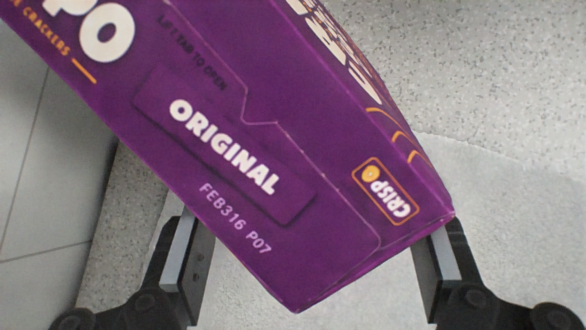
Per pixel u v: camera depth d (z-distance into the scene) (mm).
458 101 388
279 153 121
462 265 128
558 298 363
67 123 381
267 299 403
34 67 331
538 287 365
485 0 387
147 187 434
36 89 338
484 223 375
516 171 372
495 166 375
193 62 115
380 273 387
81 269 458
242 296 408
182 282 124
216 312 409
